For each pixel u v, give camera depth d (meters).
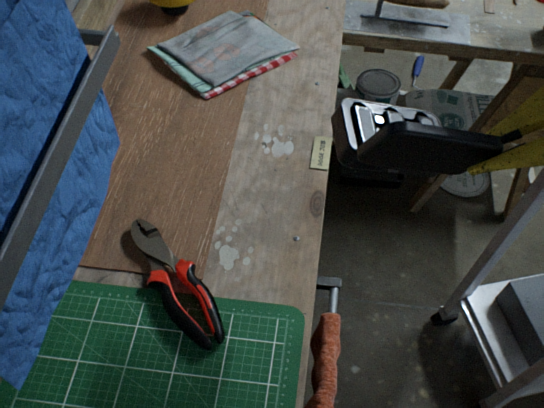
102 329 0.648
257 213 0.753
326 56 0.938
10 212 0.354
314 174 0.794
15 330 0.376
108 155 0.500
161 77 0.890
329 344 1.014
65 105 0.410
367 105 0.502
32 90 0.368
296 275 0.702
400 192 1.898
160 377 0.619
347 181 1.881
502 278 1.725
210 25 0.959
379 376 1.536
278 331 0.655
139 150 0.803
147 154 0.800
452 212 1.859
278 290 0.689
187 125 0.834
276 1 1.019
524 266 1.752
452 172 0.474
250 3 1.008
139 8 0.988
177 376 0.620
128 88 0.874
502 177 1.953
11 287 0.336
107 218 0.735
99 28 0.940
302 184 0.783
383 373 1.541
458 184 1.923
